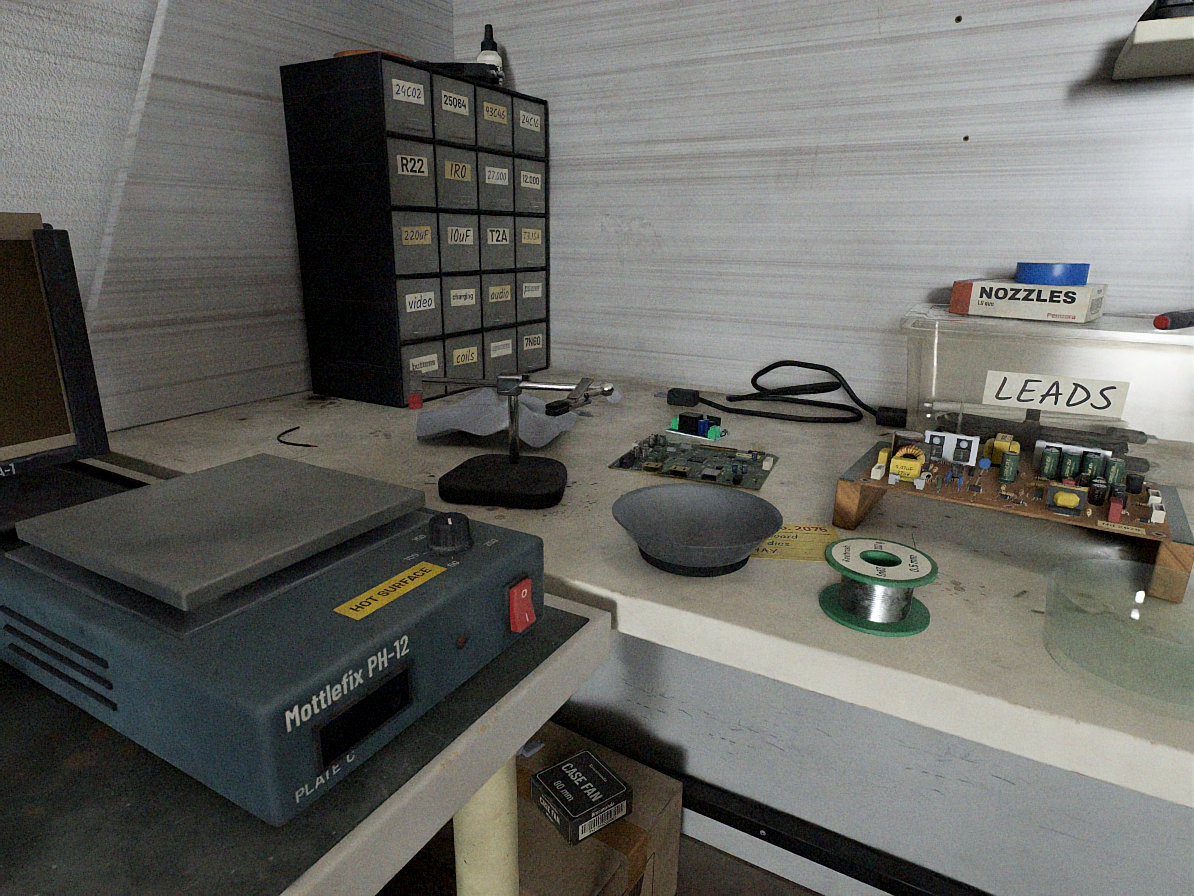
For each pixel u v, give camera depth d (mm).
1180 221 681
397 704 264
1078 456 475
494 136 929
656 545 408
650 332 986
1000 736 316
